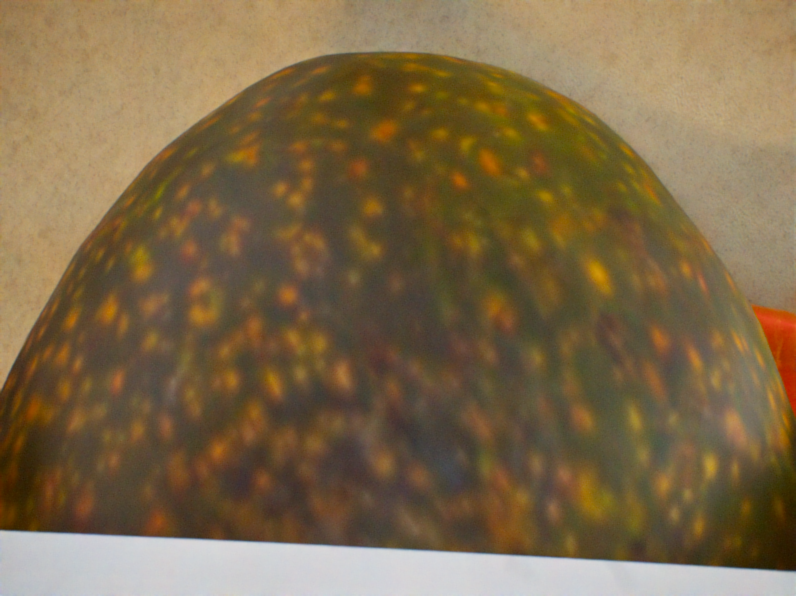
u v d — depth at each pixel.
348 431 0.094
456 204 0.100
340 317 0.097
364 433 0.093
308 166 0.104
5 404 0.115
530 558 0.066
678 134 0.356
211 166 0.109
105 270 0.110
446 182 0.101
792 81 0.353
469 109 0.108
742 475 0.102
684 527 0.097
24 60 0.376
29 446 0.106
